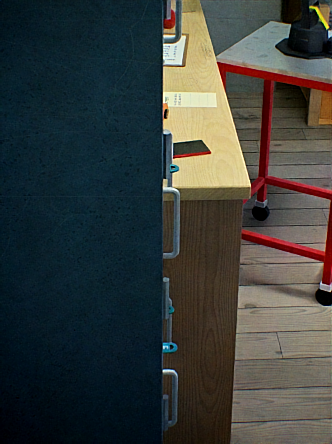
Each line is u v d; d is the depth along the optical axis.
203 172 1.941
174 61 2.585
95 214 0.762
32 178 0.739
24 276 0.785
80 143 0.728
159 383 0.859
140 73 0.704
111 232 0.772
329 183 3.844
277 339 2.832
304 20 2.800
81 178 0.744
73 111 0.714
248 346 2.794
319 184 3.833
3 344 0.819
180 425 2.215
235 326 2.082
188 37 2.799
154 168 0.746
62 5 0.671
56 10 0.673
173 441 2.239
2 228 0.760
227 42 4.656
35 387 0.847
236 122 4.422
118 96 0.711
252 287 3.096
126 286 0.801
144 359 0.843
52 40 0.684
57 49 0.687
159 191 0.757
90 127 0.722
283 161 4.030
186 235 1.947
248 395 2.586
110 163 0.739
